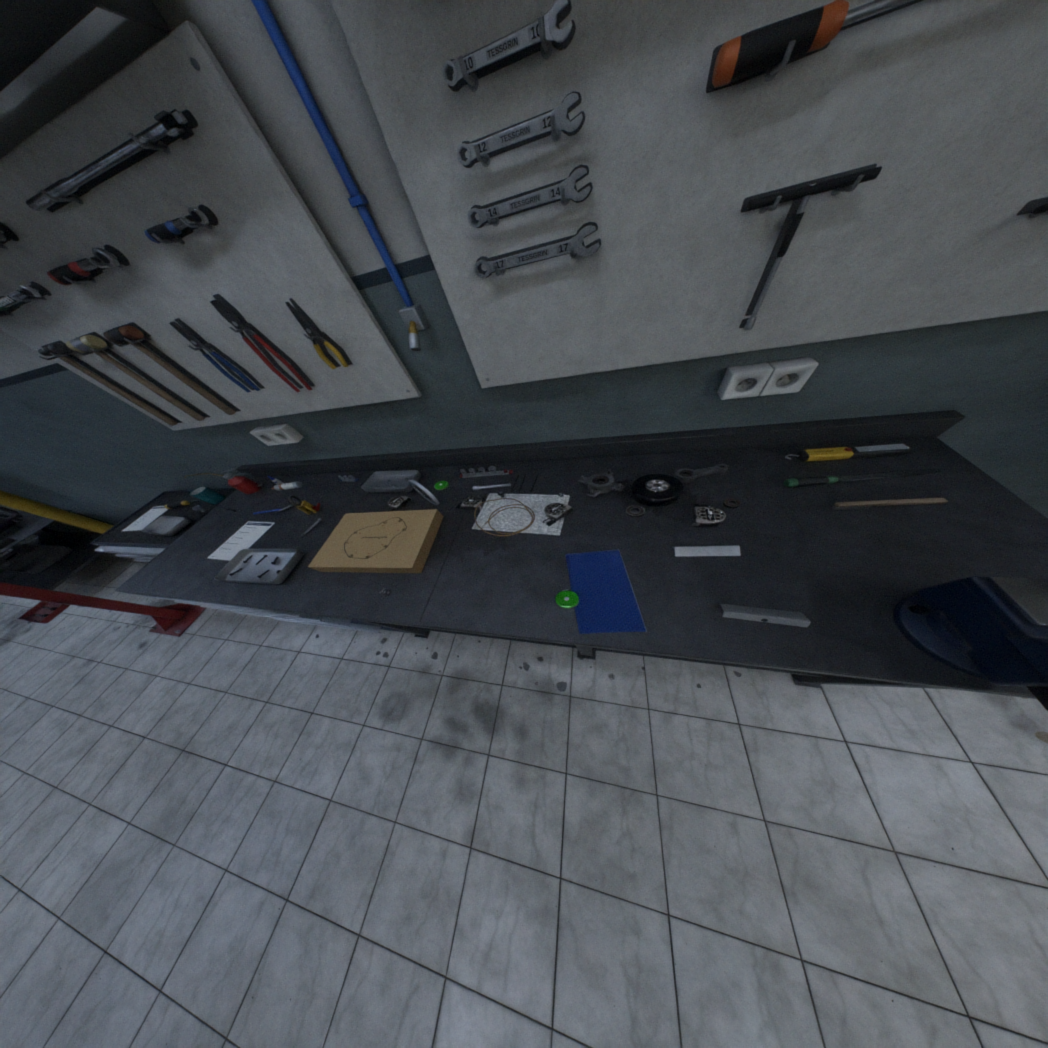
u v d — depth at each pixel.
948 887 0.744
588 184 0.418
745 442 0.802
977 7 0.284
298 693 1.453
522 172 0.416
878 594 0.509
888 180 0.382
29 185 0.500
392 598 0.722
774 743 0.986
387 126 0.395
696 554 0.627
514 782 1.056
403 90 0.368
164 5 0.352
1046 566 0.486
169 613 1.917
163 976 0.915
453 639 1.478
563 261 0.501
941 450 0.683
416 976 0.819
